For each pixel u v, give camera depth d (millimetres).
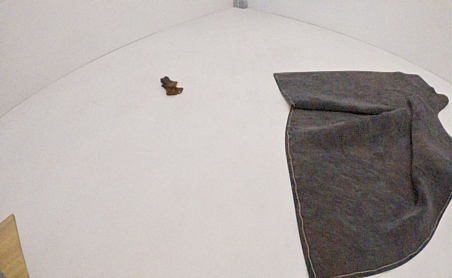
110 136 427
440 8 508
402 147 377
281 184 342
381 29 692
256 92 513
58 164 376
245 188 339
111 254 266
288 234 286
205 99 500
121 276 246
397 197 305
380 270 234
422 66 637
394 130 397
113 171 365
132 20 754
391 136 394
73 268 245
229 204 321
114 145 409
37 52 551
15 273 214
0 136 446
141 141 414
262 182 346
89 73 637
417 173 309
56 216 299
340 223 287
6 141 430
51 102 537
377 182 328
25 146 414
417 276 221
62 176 356
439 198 283
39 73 580
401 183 322
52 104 529
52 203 315
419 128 374
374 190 318
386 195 310
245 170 363
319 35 777
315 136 390
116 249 271
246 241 282
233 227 297
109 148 404
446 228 258
